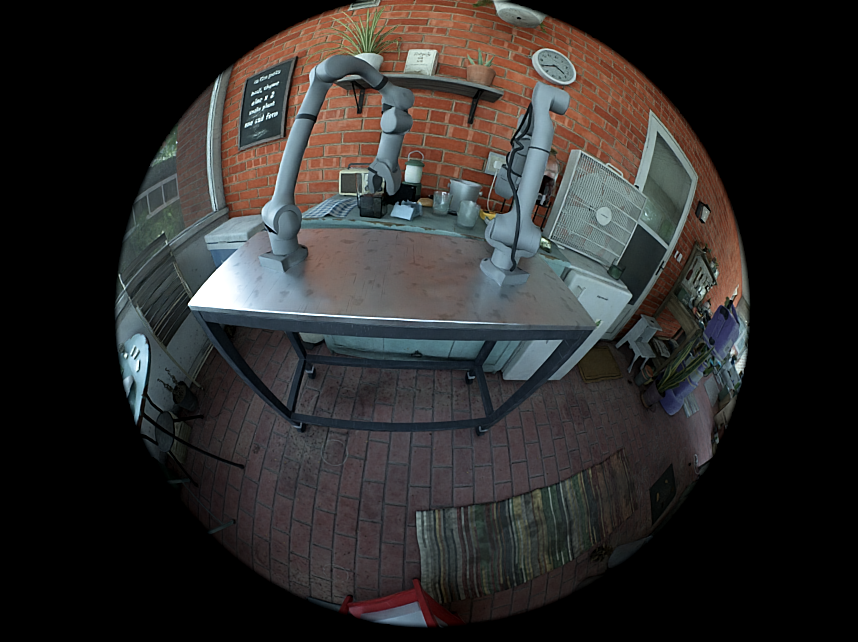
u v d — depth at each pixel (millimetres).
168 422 240
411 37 342
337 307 316
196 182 508
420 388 1144
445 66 485
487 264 474
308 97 197
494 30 268
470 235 661
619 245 827
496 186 669
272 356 1070
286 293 317
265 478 546
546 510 624
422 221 689
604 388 1279
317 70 159
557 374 1199
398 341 1052
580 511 573
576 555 326
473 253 542
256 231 785
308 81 456
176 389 502
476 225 762
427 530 561
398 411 1018
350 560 367
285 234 319
